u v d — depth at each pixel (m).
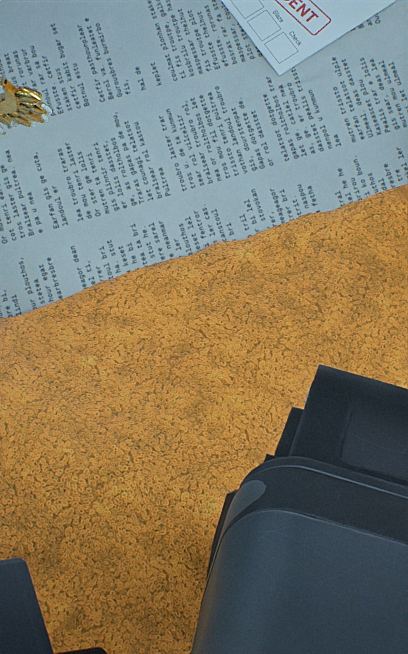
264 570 0.342
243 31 0.711
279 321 0.656
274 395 0.645
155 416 0.636
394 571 0.348
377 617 0.335
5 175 0.695
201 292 0.667
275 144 0.698
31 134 0.700
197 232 0.688
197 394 0.642
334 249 0.673
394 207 0.681
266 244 0.677
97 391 0.644
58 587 0.621
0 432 0.623
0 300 0.681
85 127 0.700
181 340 0.656
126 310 0.667
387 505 0.365
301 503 0.360
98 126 0.700
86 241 0.687
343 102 0.703
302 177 0.694
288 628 0.326
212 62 0.708
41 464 0.620
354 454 0.395
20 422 0.625
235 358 0.649
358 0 0.714
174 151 0.697
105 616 0.622
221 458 0.629
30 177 0.695
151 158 0.696
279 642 0.321
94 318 0.667
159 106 0.703
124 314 0.666
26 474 0.620
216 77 0.706
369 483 0.370
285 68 0.706
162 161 0.696
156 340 0.657
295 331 0.654
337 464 0.377
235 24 0.712
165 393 0.643
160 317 0.663
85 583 0.620
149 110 0.702
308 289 0.663
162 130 0.700
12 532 0.619
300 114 0.701
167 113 0.702
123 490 0.620
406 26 0.712
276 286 0.665
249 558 0.347
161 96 0.704
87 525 0.618
